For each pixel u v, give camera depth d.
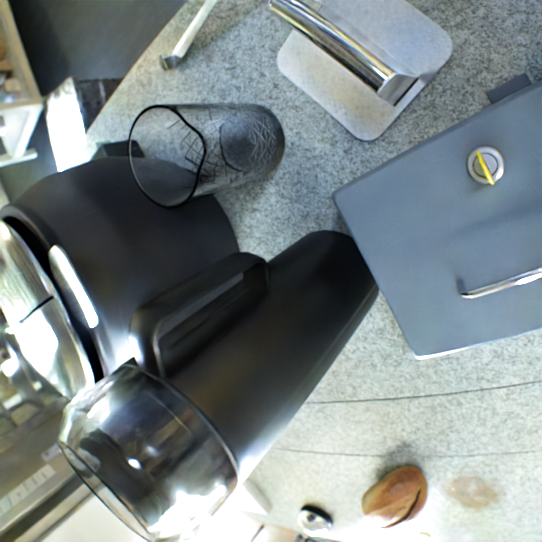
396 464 0.504
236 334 0.224
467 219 0.237
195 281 0.211
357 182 0.273
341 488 0.610
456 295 0.264
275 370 0.221
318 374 0.263
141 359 0.183
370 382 0.466
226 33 0.368
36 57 2.079
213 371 0.197
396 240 0.275
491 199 0.222
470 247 0.244
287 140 0.388
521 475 0.383
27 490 0.634
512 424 0.367
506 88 0.204
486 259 0.240
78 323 0.309
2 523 0.417
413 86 0.291
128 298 0.322
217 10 0.359
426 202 0.249
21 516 0.469
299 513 0.698
